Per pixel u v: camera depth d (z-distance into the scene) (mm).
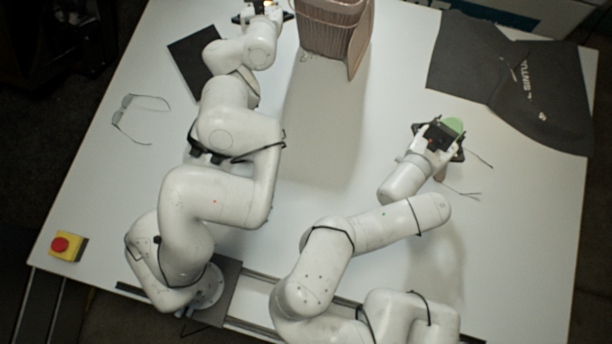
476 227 1184
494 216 1193
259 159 685
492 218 1191
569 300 1130
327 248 732
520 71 1321
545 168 1234
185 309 1092
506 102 1281
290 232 1177
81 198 1200
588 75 1321
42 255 1154
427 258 1159
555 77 1316
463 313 1119
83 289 1844
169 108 1272
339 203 1201
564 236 1178
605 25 2262
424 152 990
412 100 1293
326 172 1226
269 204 664
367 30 1279
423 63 1329
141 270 820
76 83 2212
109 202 1197
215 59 851
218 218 644
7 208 2023
